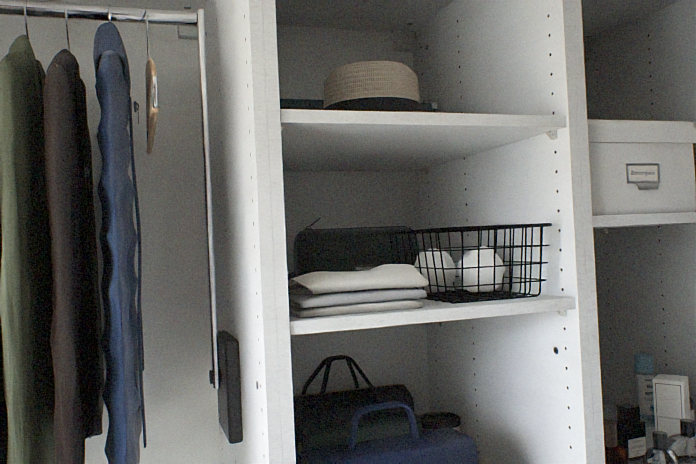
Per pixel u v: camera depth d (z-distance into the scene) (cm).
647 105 150.6
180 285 136.0
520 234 114.8
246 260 95.2
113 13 105.7
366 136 101.4
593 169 105.7
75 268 84.5
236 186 101.5
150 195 134.6
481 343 129.3
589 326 101.1
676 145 111.7
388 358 150.5
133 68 134.2
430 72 146.3
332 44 148.4
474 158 129.1
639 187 107.2
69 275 82.3
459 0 132.3
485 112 124.4
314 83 146.7
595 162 105.9
